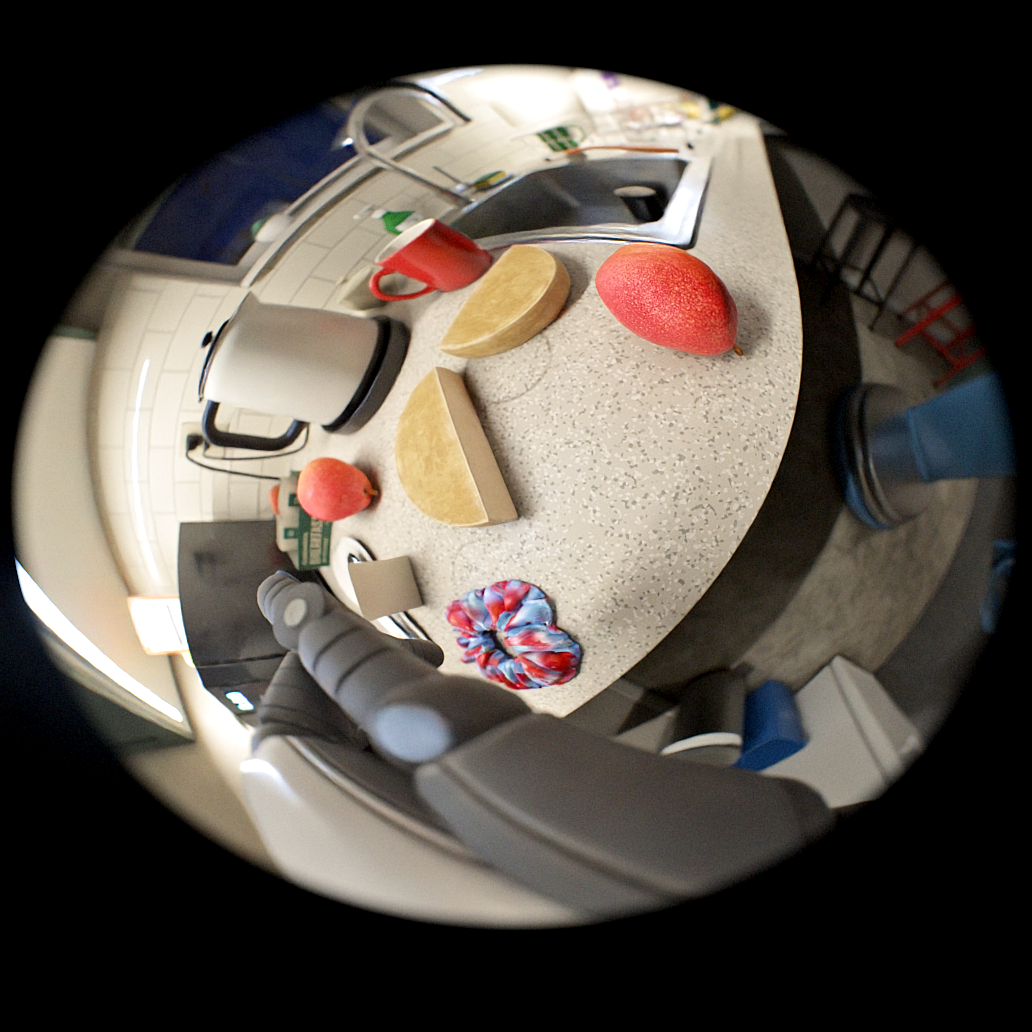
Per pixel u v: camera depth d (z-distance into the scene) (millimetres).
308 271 237
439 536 232
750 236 64
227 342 115
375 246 284
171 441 202
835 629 469
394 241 161
